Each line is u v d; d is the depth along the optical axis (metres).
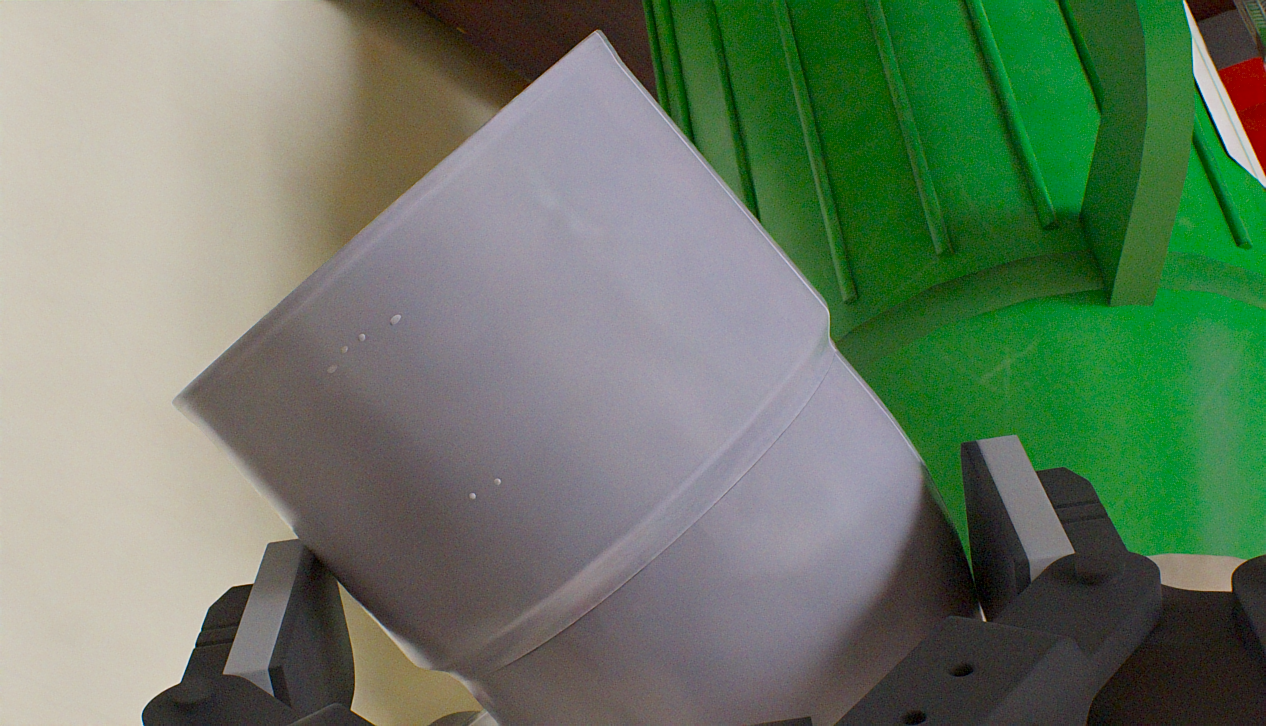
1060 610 0.211
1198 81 0.426
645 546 0.233
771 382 0.237
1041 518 0.233
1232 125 0.427
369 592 0.246
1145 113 0.343
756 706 0.236
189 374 0.472
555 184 0.231
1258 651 0.200
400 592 0.241
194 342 0.480
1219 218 0.389
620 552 0.231
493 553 0.232
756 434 0.236
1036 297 0.366
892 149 0.402
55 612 0.404
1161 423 0.358
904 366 0.370
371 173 0.574
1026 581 0.225
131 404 0.453
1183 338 0.364
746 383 0.235
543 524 0.230
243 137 0.540
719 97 0.455
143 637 0.417
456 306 0.226
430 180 0.225
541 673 0.241
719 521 0.234
